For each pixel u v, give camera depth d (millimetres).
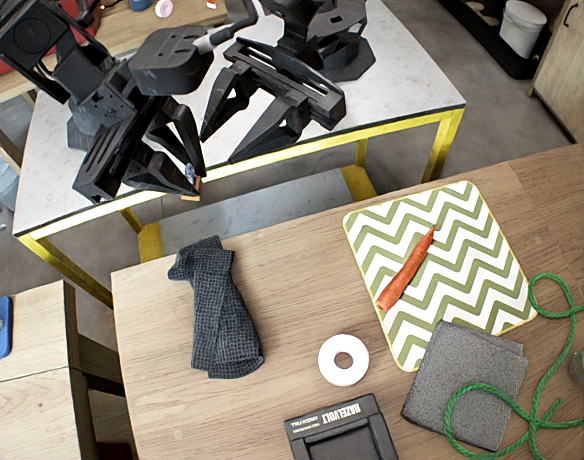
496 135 1946
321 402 515
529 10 2020
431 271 602
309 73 362
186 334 561
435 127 1965
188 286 598
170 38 233
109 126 292
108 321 1486
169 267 613
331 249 626
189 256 597
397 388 522
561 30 1613
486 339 539
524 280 591
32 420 494
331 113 359
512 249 622
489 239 627
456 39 2371
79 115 690
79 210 671
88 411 665
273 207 1444
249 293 592
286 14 319
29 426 489
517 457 462
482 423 480
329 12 385
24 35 208
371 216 650
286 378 531
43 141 760
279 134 381
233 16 2513
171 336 559
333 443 473
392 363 539
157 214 1730
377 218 648
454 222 643
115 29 1275
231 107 399
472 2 2569
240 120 760
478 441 469
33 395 514
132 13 1327
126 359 540
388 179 1805
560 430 474
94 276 1582
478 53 2302
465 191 673
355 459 462
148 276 605
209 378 530
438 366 521
